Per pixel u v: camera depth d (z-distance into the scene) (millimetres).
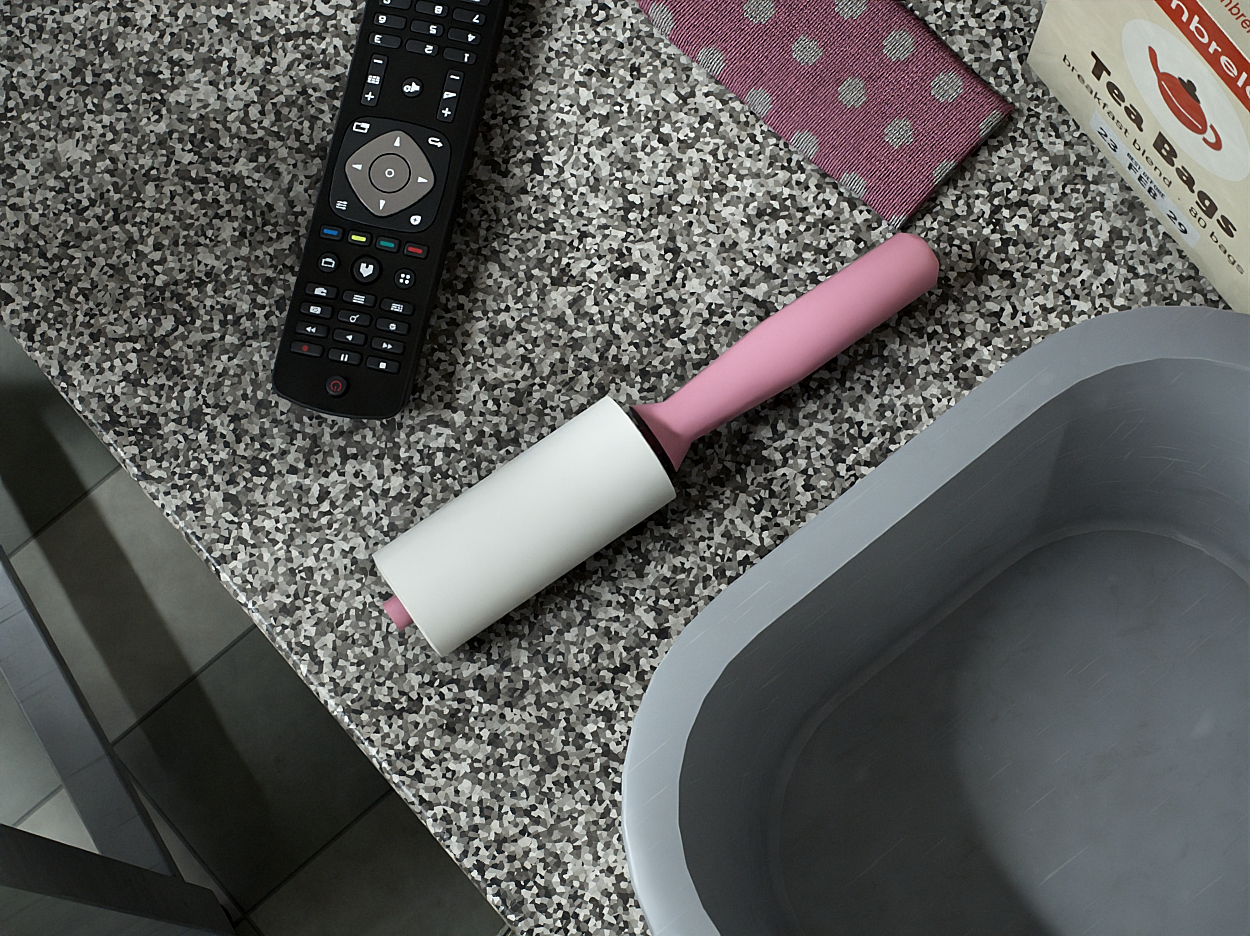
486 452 961
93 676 1855
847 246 975
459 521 914
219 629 1861
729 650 828
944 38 992
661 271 975
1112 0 881
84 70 995
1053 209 977
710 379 935
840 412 962
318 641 947
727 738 860
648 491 921
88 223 982
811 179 981
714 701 834
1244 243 917
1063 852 923
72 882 1341
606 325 971
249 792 1836
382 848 1826
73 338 973
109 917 1428
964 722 933
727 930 821
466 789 935
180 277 977
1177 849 923
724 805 871
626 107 988
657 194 981
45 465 1888
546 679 943
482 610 915
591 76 991
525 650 945
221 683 1852
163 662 1856
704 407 933
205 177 985
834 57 984
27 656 1720
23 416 1896
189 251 979
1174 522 944
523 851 930
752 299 972
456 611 910
